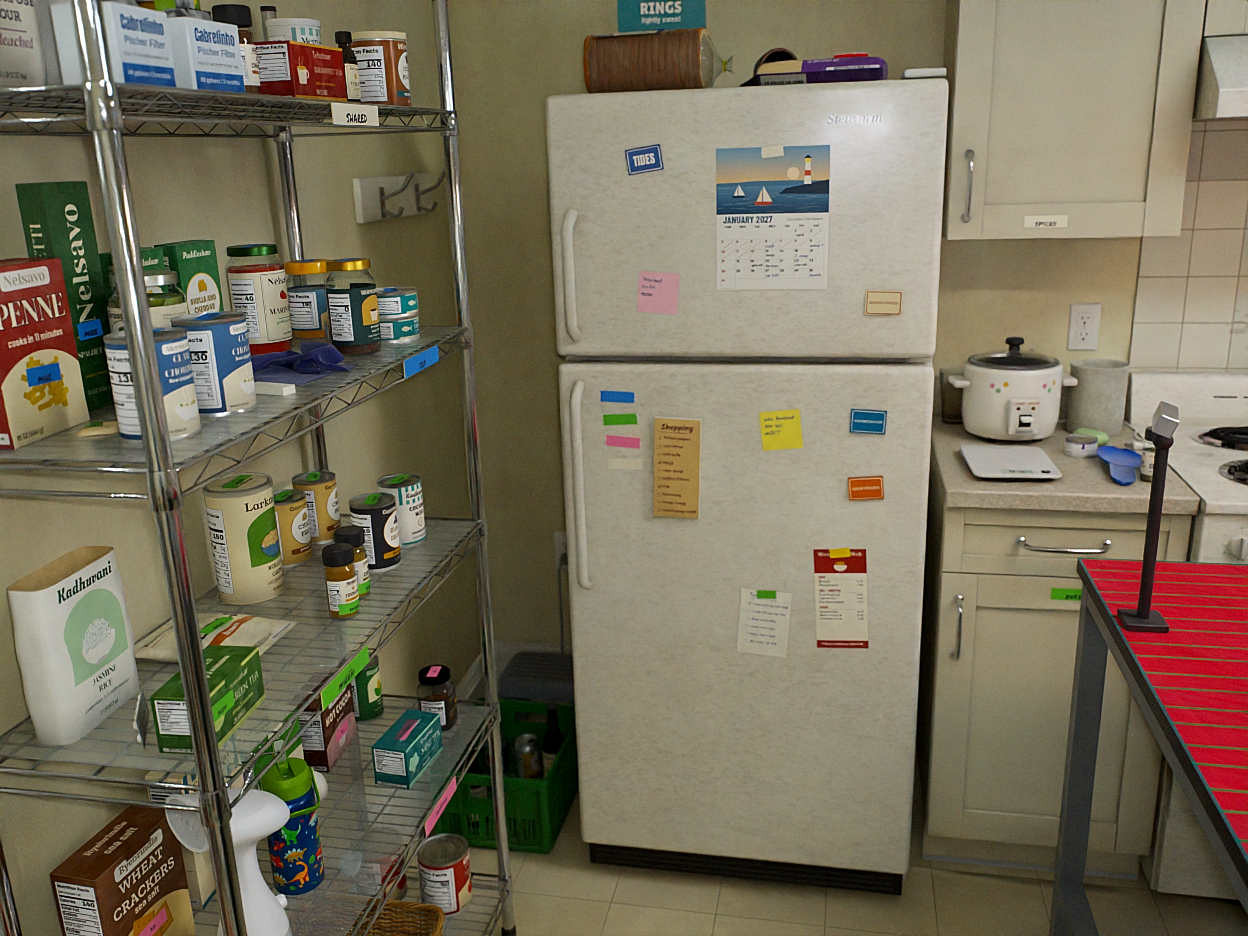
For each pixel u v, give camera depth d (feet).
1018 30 7.006
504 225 9.142
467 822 8.286
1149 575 5.235
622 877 7.929
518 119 8.865
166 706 3.958
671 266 6.491
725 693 7.232
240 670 4.186
